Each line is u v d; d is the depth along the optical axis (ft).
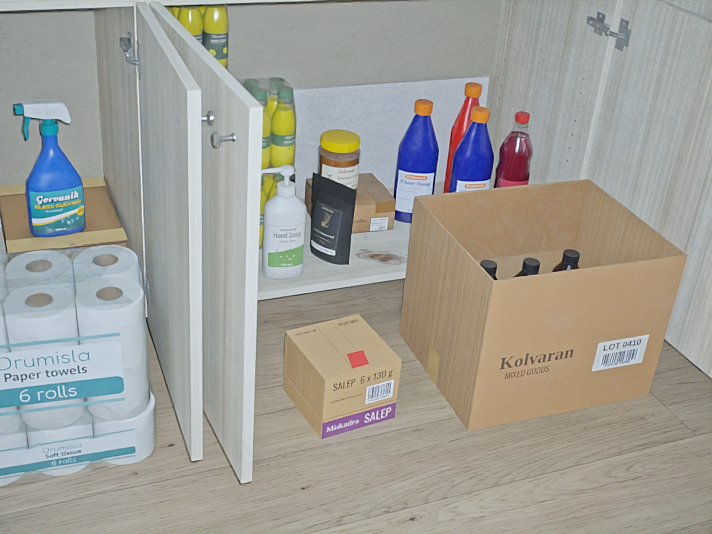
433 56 7.663
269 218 6.361
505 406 6.015
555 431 6.072
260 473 5.537
